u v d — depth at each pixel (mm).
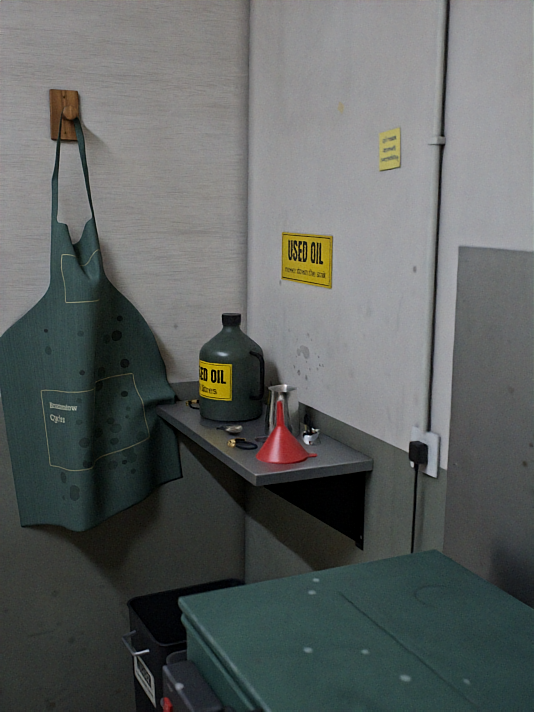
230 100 2298
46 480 2221
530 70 1345
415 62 1620
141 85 2191
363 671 1128
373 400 1833
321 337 2028
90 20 2112
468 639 1215
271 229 2240
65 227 2107
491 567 1503
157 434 2337
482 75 1449
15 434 2191
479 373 1500
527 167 1365
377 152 1758
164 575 2443
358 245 1849
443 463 1619
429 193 1573
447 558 1493
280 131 2157
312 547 2136
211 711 1184
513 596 1455
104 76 2148
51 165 2129
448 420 1596
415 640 1210
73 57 2109
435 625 1254
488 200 1455
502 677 1118
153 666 2157
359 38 1794
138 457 2282
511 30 1379
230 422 2141
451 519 1601
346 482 1876
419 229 1642
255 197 2319
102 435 2231
